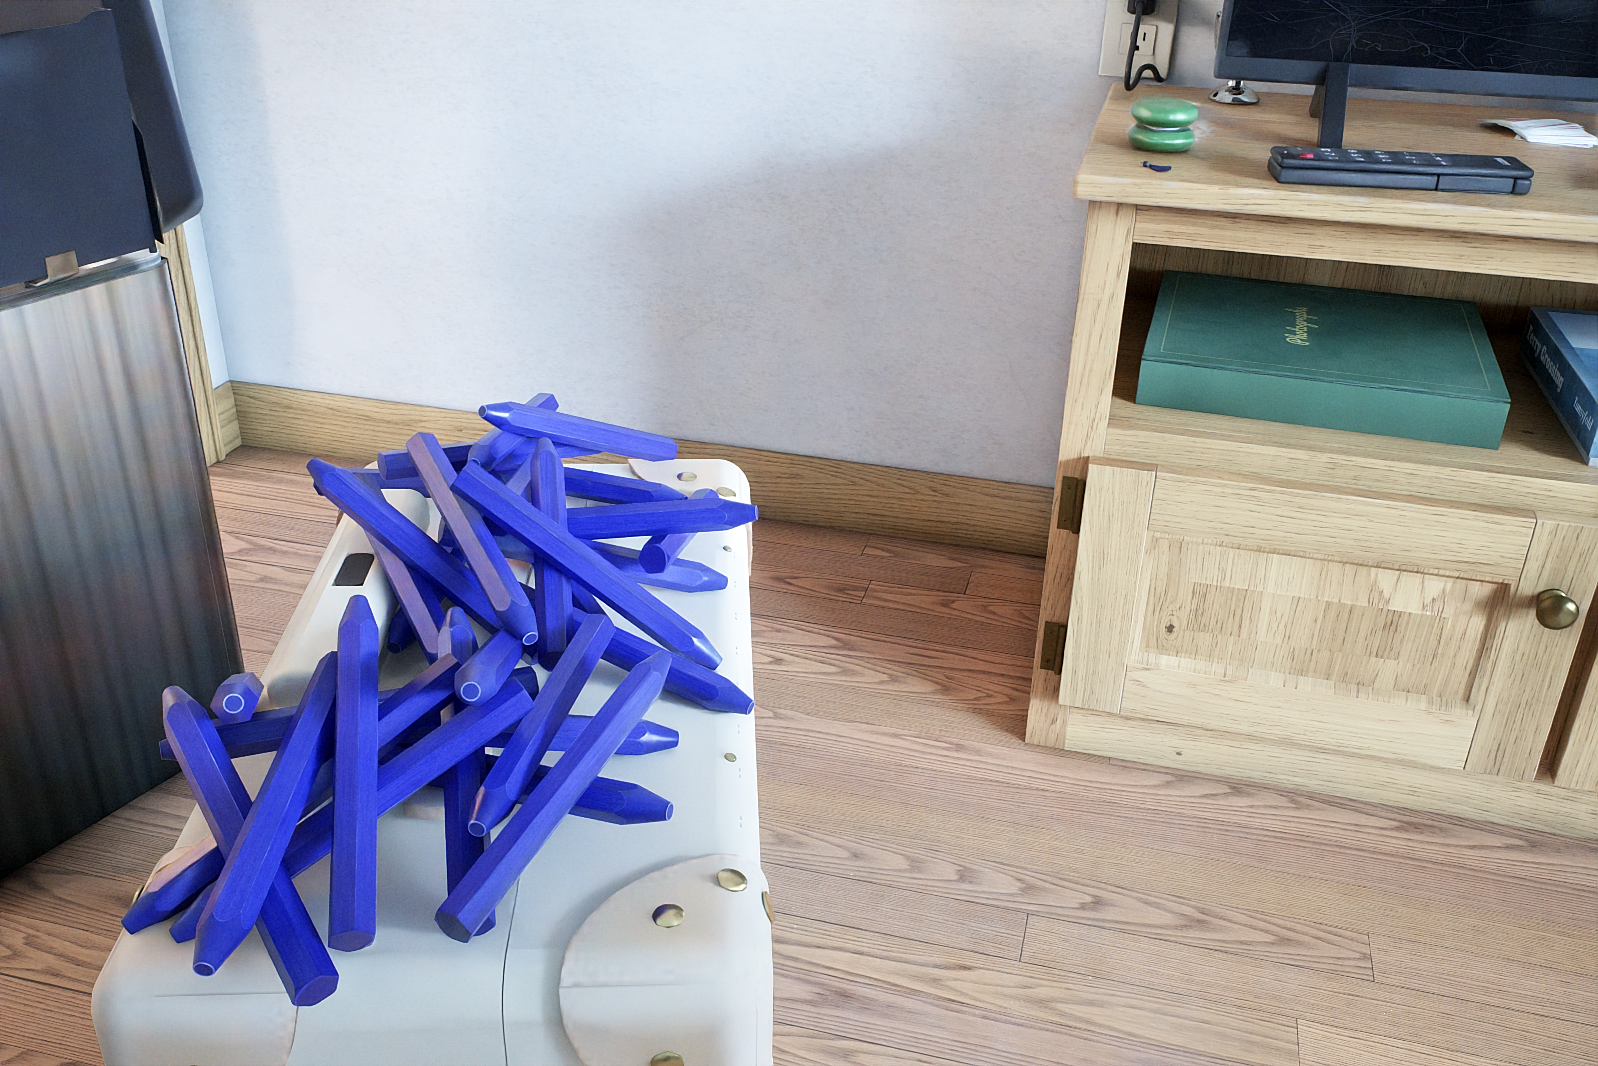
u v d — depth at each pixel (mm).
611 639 534
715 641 569
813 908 1194
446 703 458
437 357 1851
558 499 568
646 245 1708
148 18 1118
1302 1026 1094
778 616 1610
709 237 1683
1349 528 1206
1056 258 1591
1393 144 1241
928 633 1585
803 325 1702
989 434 1704
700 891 437
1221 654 1296
